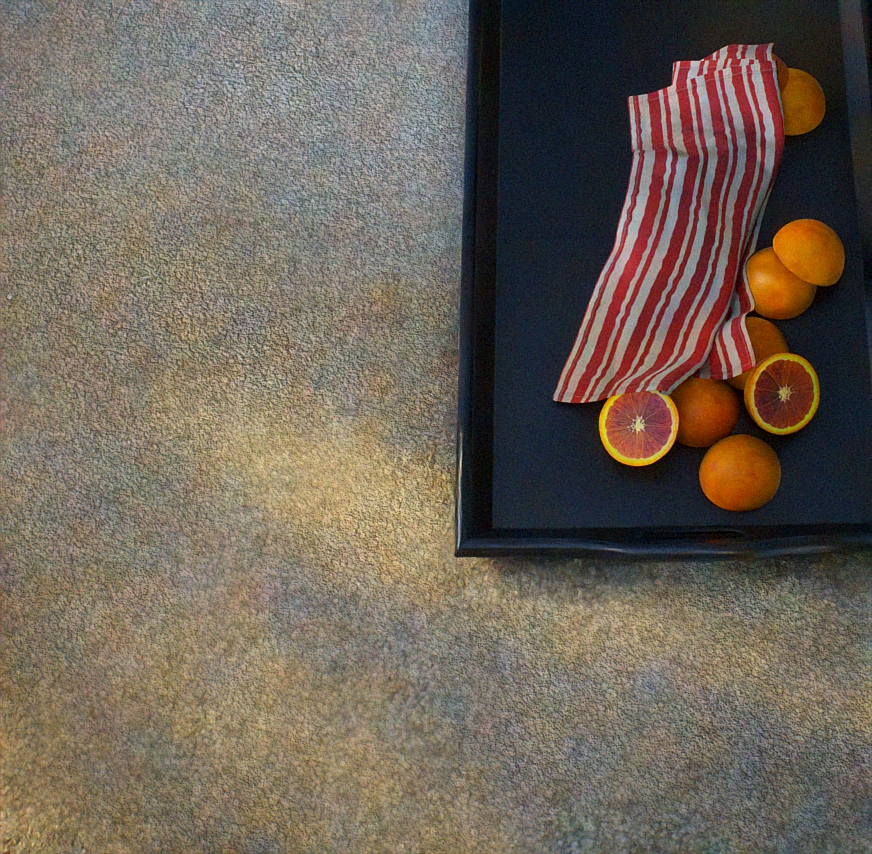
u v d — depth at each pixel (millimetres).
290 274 1809
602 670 1626
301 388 1753
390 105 1898
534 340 1760
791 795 1572
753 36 1918
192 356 1769
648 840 1555
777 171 1824
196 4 1960
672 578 1664
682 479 1695
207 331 1782
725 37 1918
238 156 1872
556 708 1610
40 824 1560
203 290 1802
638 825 1561
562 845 1554
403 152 1872
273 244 1825
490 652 1634
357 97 1903
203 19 1951
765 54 1842
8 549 1679
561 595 1658
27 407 1745
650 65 1903
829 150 1854
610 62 1905
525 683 1621
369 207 1843
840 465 1699
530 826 1562
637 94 1886
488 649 1635
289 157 1871
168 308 1793
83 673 1624
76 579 1666
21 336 1780
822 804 1568
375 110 1896
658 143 1836
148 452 1724
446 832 1559
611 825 1562
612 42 1916
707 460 1683
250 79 1915
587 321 1753
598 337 1749
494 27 1917
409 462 1718
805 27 1923
